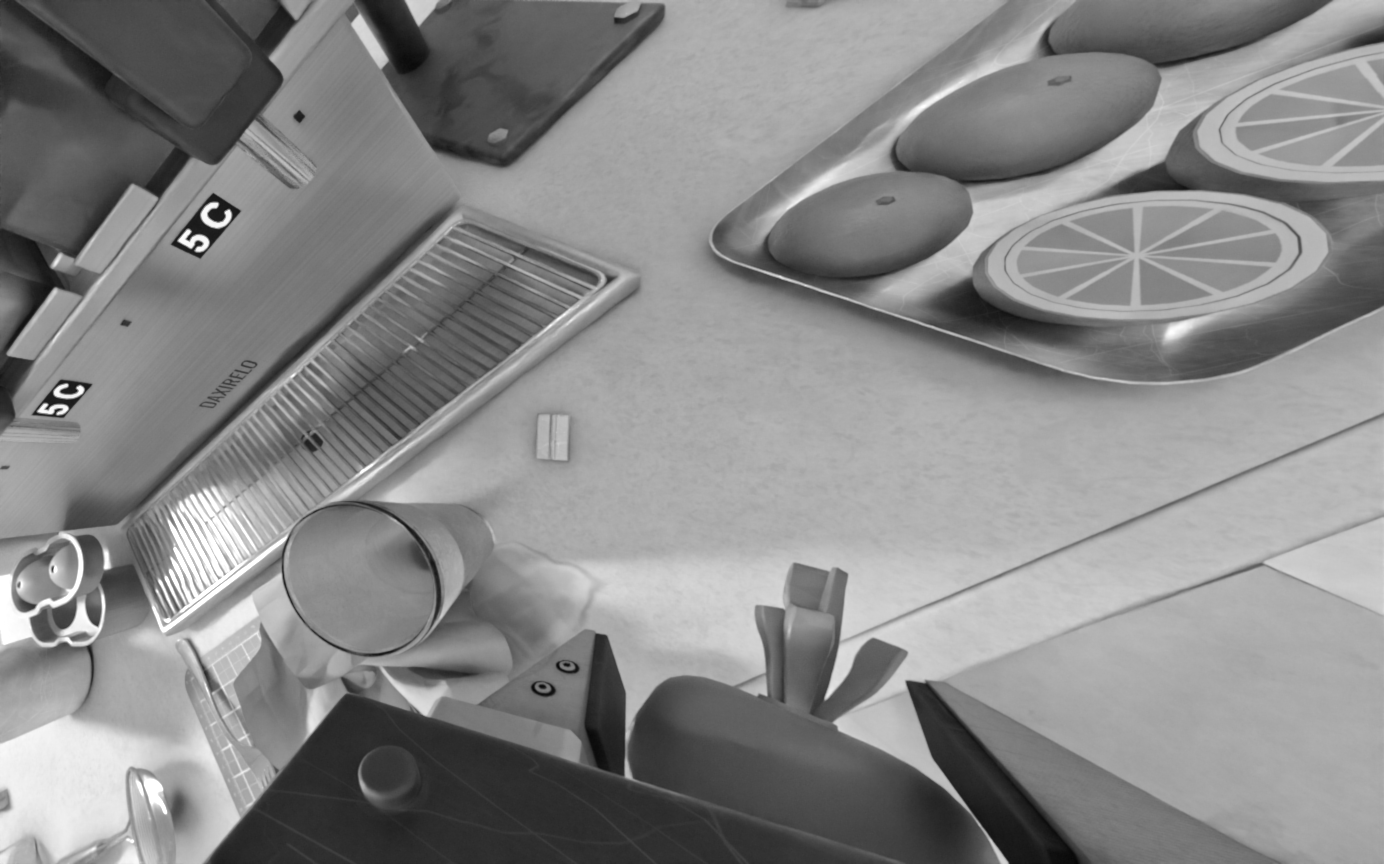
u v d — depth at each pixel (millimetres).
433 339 375
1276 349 163
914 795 53
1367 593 548
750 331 261
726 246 269
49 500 433
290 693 338
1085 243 179
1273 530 163
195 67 117
